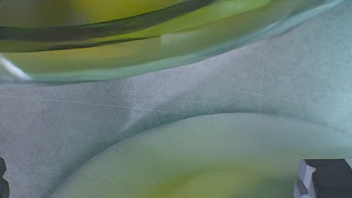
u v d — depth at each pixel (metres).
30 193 0.378
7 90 0.362
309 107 0.400
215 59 0.381
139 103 0.378
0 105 0.363
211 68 0.382
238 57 0.384
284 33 0.386
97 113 0.375
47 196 0.380
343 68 0.398
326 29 0.390
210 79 0.383
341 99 0.402
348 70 0.399
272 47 0.386
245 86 0.389
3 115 0.365
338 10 0.389
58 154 0.376
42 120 0.370
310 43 0.390
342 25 0.392
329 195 0.113
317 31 0.390
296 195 0.131
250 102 0.391
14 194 0.376
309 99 0.398
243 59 0.385
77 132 0.375
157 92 0.379
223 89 0.386
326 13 0.388
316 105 0.400
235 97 0.389
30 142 0.371
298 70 0.393
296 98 0.397
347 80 0.400
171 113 0.383
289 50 0.389
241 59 0.384
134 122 0.380
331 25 0.390
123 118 0.378
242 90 0.389
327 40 0.392
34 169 0.375
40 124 0.370
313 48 0.391
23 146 0.371
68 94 0.369
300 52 0.390
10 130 0.367
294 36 0.387
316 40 0.391
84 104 0.372
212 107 0.387
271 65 0.389
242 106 0.391
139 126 0.381
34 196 0.379
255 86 0.390
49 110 0.369
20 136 0.369
